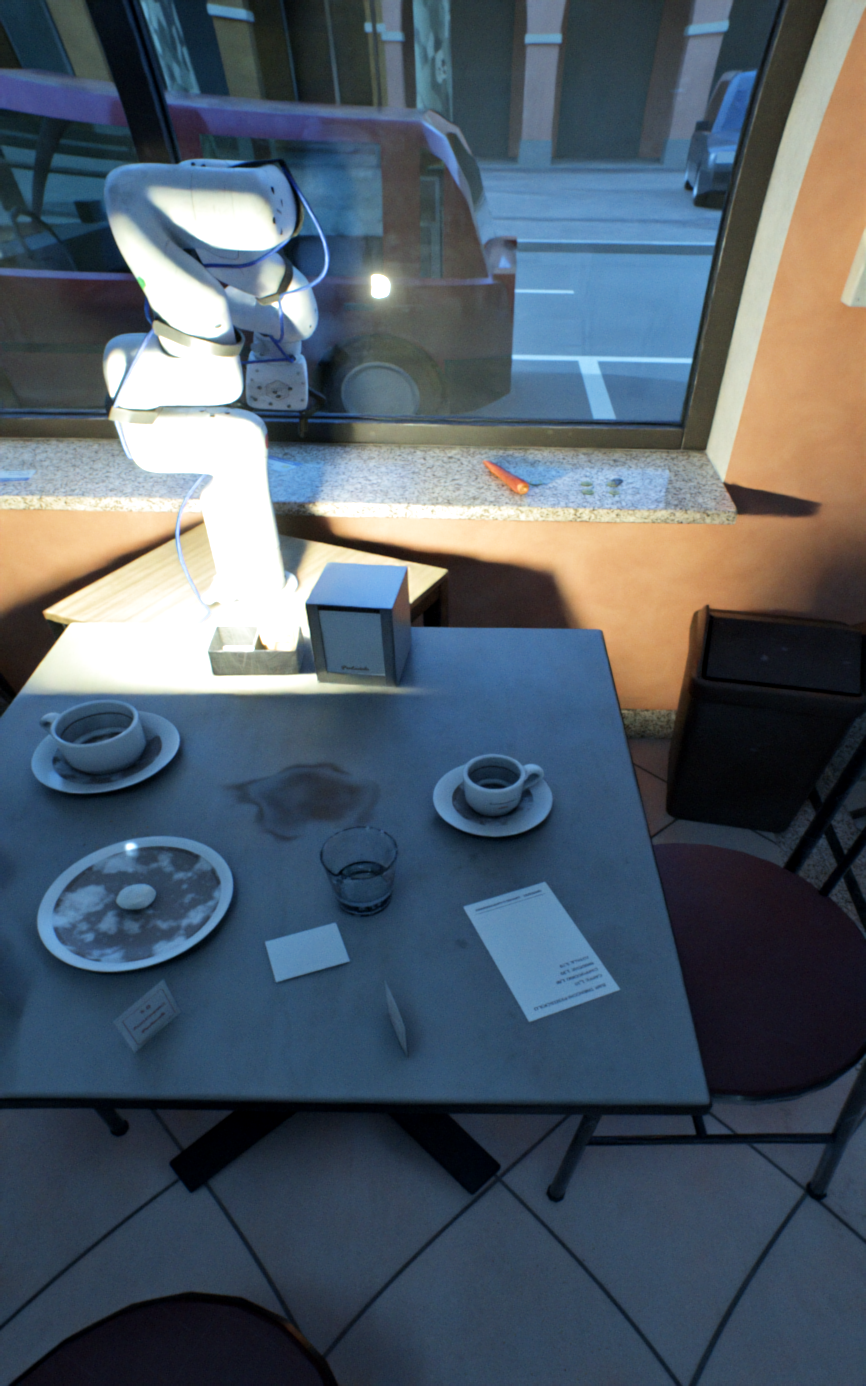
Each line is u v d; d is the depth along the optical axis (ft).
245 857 2.596
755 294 4.503
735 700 4.885
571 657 3.522
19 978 2.239
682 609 5.715
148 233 2.907
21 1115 4.161
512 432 5.389
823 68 3.865
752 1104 2.907
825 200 3.952
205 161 3.216
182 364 3.220
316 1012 2.168
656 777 6.233
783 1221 3.812
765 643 4.955
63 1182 3.920
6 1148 4.042
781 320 4.335
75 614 3.995
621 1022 2.152
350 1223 3.777
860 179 3.901
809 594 5.592
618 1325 3.513
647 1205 3.848
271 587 4.076
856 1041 3.032
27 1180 3.932
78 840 2.649
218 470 3.601
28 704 3.221
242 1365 2.297
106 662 3.457
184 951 2.316
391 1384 3.386
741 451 4.873
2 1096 1.988
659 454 5.377
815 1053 2.985
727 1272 3.657
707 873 3.664
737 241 4.544
